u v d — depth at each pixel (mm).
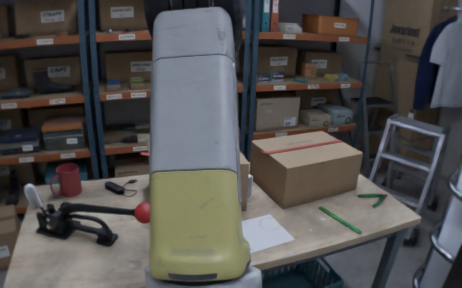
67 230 938
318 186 1162
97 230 920
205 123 289
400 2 2923
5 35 2037
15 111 2216
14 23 2153
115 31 2196
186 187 279
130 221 1025
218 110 291
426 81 2527
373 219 1073
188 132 288
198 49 302
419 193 2814
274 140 1292
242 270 272
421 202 2072
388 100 3262
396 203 1167
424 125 2217
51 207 962
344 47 3177
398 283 1806
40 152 2119
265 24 2356
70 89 2135
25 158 2048
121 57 2337
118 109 2664
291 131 2687
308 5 2895
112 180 1262
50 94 2073
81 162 2437
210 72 297
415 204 2102
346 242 971
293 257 912
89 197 1138
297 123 2752
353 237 983
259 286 284
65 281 761
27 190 1003
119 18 2234
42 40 1843
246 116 2766
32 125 2296
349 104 3444
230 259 265
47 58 2195
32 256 828
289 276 1645
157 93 297
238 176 290
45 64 2196
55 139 2136
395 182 3009
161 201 278
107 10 2185
